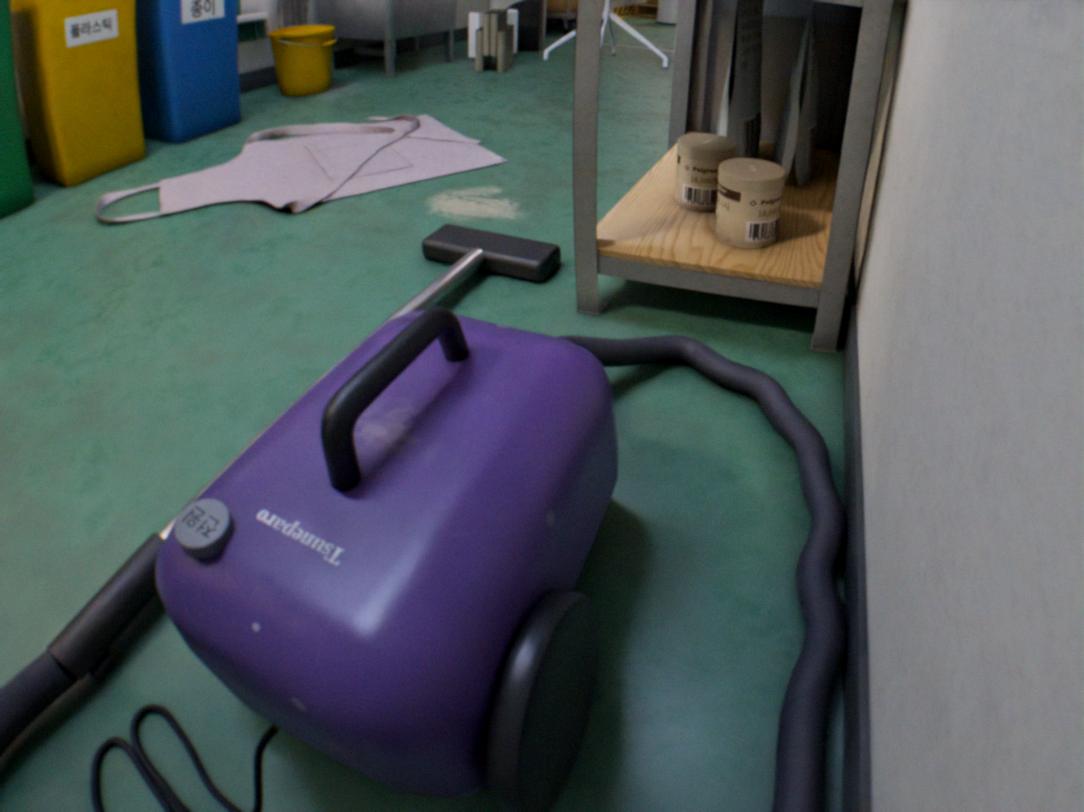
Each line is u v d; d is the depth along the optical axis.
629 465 0.613
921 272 0.436
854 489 0.548
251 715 0.218
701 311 0.949
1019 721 0.139
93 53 0.810
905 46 0.711
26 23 0.624
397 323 0.437
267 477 0.250
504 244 0.964
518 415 0.375
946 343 0.332
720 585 0.485
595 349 0.692
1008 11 0.294
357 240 0.945
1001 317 0.247
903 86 0.684
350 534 0.241
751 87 1.218
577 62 0.757
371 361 0.310
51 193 0.733
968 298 0.303
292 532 0.225
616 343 0.722
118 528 0.283
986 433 0.238
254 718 0.217
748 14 1.161
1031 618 0.155
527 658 0.253
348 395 0.279
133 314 0.556
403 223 1.044
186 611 0.160
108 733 0.128
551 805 0.238
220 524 0.200
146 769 0.126
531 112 1.947
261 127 1.414
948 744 0.183
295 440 0.285
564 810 0.257
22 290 0.458
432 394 0.366
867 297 0.754
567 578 0.363
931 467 0.314
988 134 0.308
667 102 2.334
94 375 0.422
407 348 0.336
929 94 0.504
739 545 0.535
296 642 0.174
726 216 0.917
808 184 1.256
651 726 0.341
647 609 0.446
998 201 0.276
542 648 0.263
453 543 0.267
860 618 0.399
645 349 0.756
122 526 0.288
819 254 0.943
